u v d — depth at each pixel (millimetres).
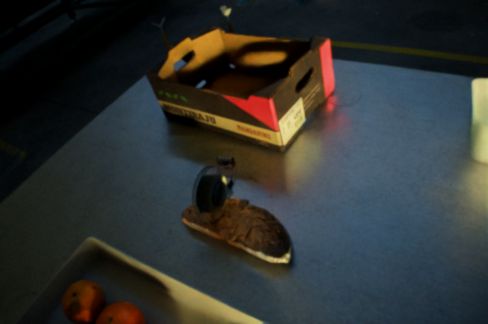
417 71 662
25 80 3114
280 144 580
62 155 764
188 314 426
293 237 472
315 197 510
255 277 444
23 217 645
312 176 540
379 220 455
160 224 547
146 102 831
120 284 481
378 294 387
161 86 684
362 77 690
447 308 353
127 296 465
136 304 453
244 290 435
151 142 709
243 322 387
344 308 386
